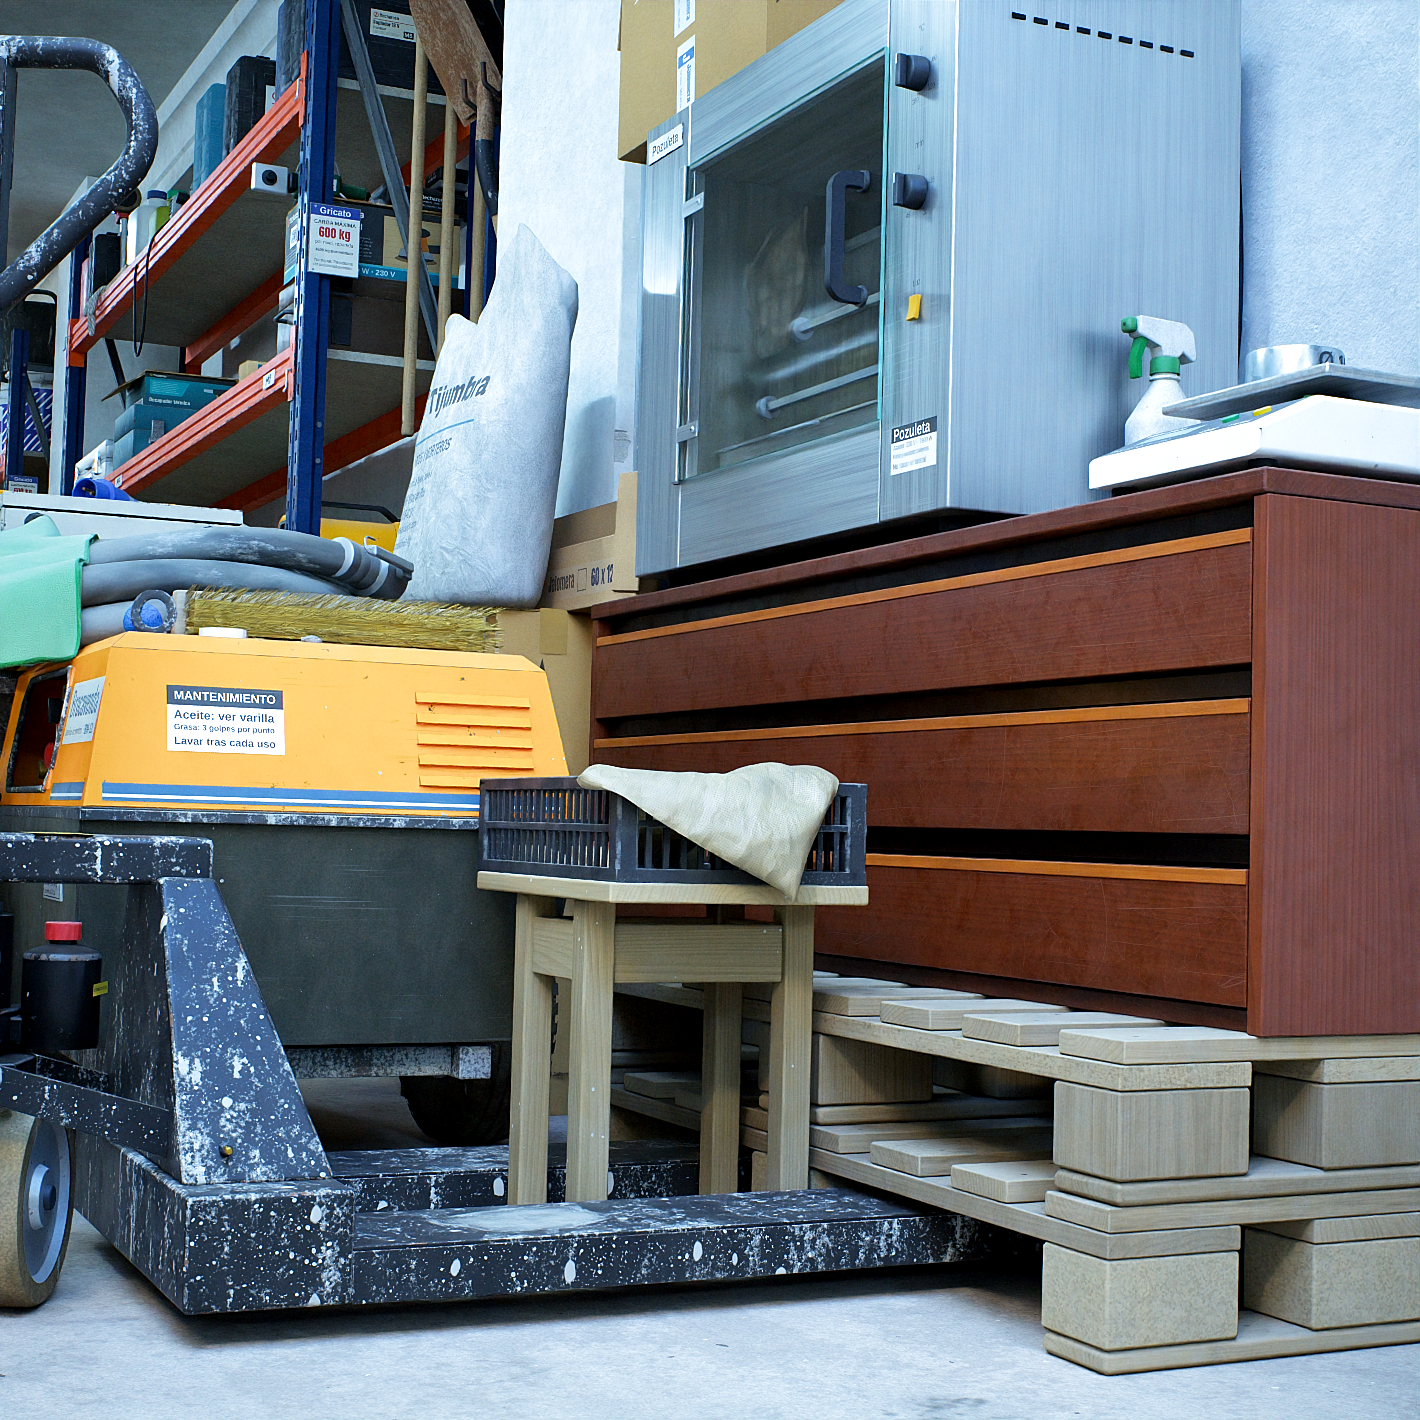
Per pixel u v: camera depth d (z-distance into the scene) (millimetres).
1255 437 1990
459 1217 2081
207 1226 1869
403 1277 1942
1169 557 2090
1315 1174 1974
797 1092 2312
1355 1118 1992
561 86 3864
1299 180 2646
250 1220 1885
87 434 8311
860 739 2607
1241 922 1970
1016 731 2310
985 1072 2470
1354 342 2547
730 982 2465
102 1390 1740
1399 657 2026
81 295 7458
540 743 2578
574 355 3747
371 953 2509
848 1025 2299
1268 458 2009
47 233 2003
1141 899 2104
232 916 2427
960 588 2423
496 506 3390
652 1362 1884
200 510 3018
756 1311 2095
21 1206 1956
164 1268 1928
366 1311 2049
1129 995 2143
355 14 4868
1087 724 2197
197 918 2054
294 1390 1758
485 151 4443
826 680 2689
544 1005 2368
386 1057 2588
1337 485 2001
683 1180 2480
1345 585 2001
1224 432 2026
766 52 2926
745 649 2893
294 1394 1746
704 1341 1967
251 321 6998
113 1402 1706
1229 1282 1927
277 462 6322
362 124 5165
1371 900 2001
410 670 2534
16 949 2734
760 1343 1965
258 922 2442
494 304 3427
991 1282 2259
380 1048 2586
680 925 2270
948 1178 2160
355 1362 1855
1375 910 2002
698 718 3073
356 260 4810
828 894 2234
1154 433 2476
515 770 2554
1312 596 1984
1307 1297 1975
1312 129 2629
